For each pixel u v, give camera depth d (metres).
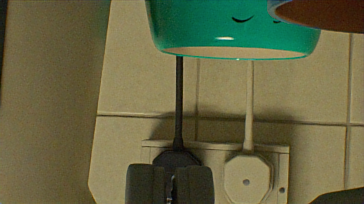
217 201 0.690
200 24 0.420
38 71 0.281
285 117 0.715
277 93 0.716
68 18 0.290
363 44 0.704
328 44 0.709
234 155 0.675
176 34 0.431
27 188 0.284
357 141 0.704
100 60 0.326
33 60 0.278
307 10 0.215
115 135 0.740
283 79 0.715
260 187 0.662
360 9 0.226
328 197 0.063
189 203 0.191
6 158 0.276
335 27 0.223
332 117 0.708
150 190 0.195
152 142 0.700
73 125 0.304
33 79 0.279
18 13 0.271
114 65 0.741
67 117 0.299
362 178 0.703
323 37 0.710
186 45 0.431
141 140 0.736
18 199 0.282
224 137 0.724
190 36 0.425
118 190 0.739
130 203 0.190
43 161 0.289
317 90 0.710
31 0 0.274
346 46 0.706
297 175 0.712
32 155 0.284
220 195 0.689
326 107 0.709
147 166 0.205
